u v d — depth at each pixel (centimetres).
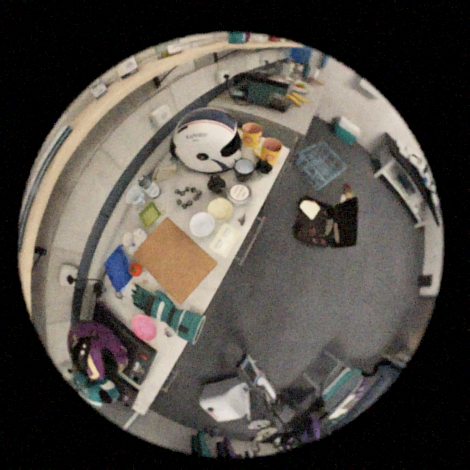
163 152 66.8
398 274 133.2
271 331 134.4
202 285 58.9
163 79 30.4
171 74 33.6
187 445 65.9
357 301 133.5
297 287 140.0
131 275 57.7
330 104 136.2
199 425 109.3
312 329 132.4
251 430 105.1
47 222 24.4
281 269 143.1
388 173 135.3
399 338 112.9
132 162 54.5
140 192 62.1
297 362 126.8
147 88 31.7
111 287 59.6
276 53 63.9
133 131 43.6
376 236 143.7
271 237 147.8
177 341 55.6
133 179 59.7
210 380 126.6
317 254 143.9
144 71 15.6
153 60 19.0
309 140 166.2
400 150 83.2
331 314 133.6
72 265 42.3
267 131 75.0
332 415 68.6
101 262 60.3
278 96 70.3
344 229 123.4
